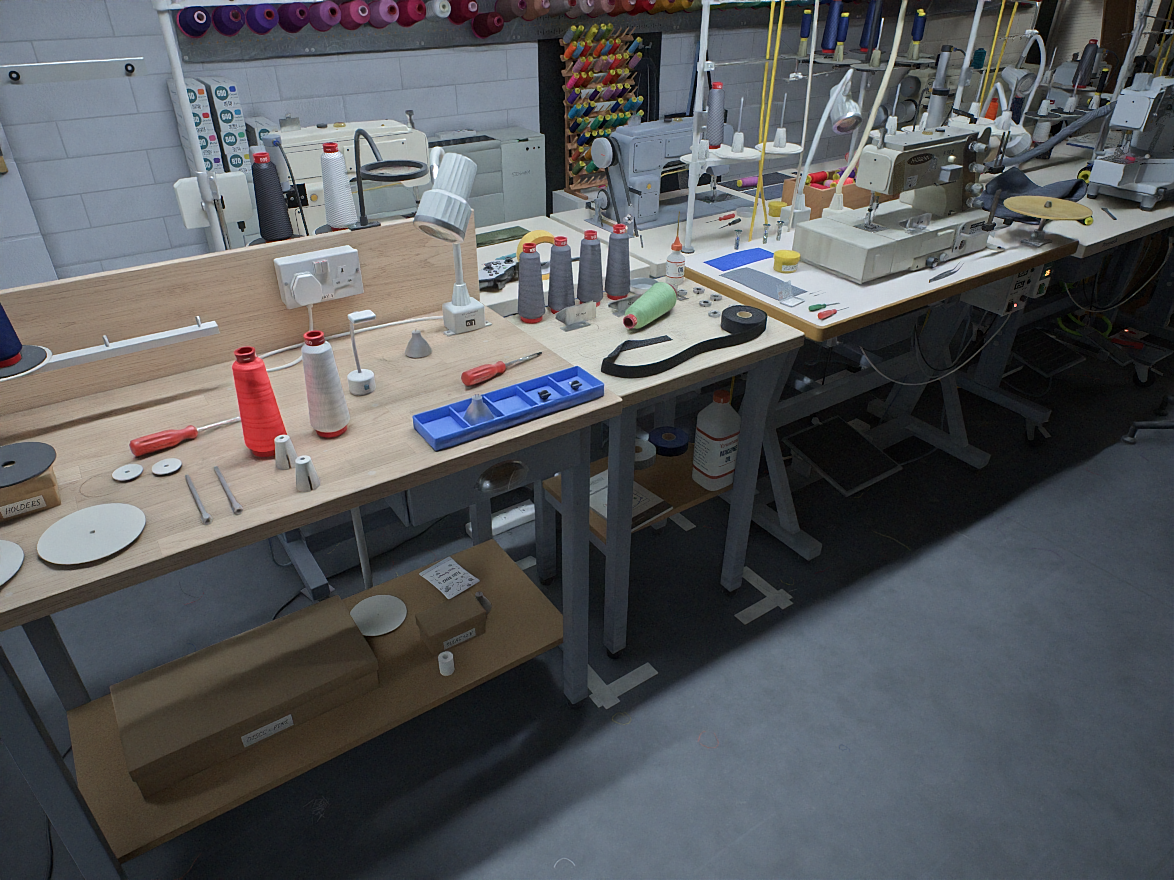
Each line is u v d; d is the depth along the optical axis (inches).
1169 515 94.64
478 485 51.00
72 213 100.29
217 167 100.29
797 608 81.08
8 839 59.87
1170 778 64.83
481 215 124.27
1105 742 67.71
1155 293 126.81
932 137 75.00
